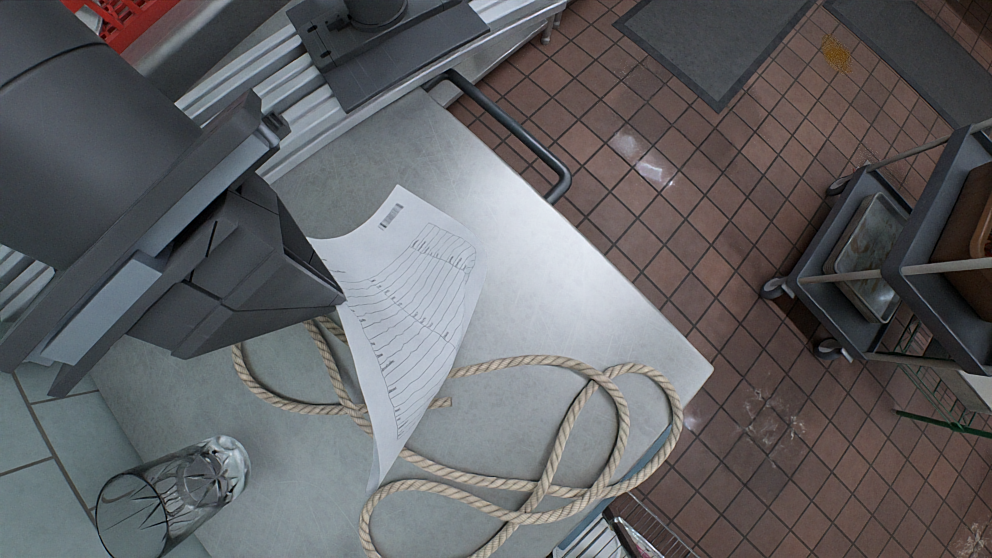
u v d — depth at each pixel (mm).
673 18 1405
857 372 1167
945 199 752
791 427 1136
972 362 669
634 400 311
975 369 673
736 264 1236
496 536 285
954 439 1118
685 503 1097
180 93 436
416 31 321
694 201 1274
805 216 1270
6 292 282
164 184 65
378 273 289
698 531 1079
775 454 1121
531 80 1351
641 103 1340
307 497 294
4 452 226
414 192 342
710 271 1231
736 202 1275
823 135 1332
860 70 1397
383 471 216
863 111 1358
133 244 66
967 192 726
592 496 279
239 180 95
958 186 759
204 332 89
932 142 877
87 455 284
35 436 255
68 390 69
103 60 62
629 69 1366
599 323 322
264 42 328
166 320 82
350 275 255
